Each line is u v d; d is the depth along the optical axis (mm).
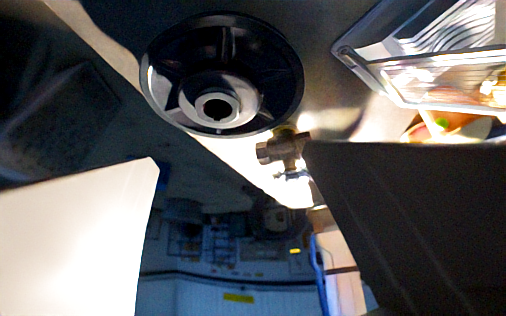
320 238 230
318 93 159
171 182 2682
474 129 97
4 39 423
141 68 89
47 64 657
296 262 4070
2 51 469
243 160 277
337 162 53
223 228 5059
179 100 102
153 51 80
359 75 117
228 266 4257
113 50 99
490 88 109
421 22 60
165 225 5507
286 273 3946
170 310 3741
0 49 455
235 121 123
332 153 56
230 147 241
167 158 1928
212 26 73
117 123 1307
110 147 1656
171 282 4468
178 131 1482
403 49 81
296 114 186
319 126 206
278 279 3895
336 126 207
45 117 502
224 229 5030
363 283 3038
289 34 107
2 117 421
